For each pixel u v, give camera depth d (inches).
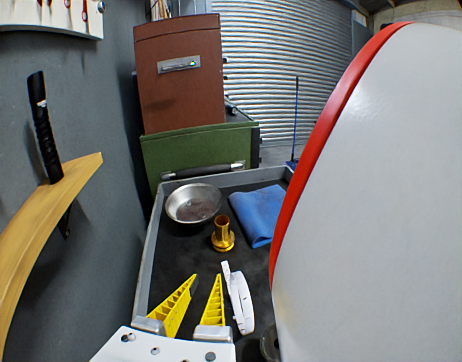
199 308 10.50
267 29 89.52
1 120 3.63
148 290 11.44
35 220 4.65
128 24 22.89
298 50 96.41
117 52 20.10
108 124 18.89
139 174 30.17
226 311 10.26
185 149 25.17
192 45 19.76
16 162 5.29
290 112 115.55
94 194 15.14
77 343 7.71
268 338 7.17
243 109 110.83
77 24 8.63
